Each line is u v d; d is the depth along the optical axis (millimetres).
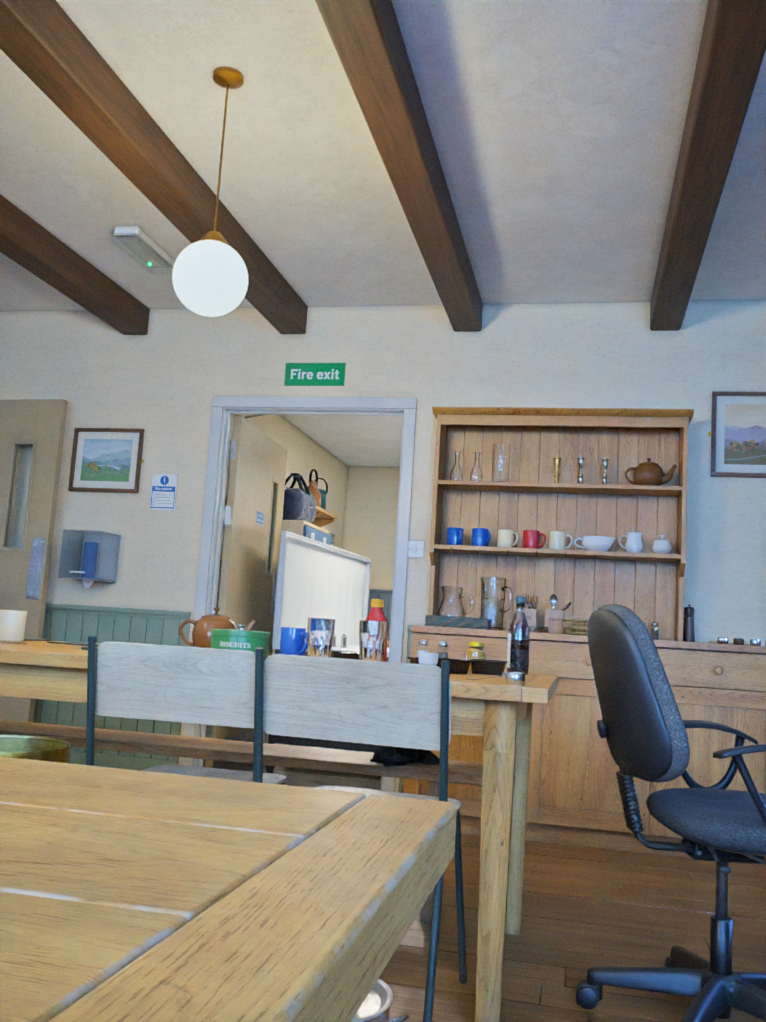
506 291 4689
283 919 339
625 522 4548
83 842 434
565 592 4562
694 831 2044
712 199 3282
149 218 4088
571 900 3156
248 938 316
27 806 505
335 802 572
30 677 2433
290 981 280
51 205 4018
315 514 6637
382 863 429
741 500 4489
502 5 2571
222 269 2795
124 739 3133
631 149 3275
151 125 3254
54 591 5180
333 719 2070
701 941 2800
